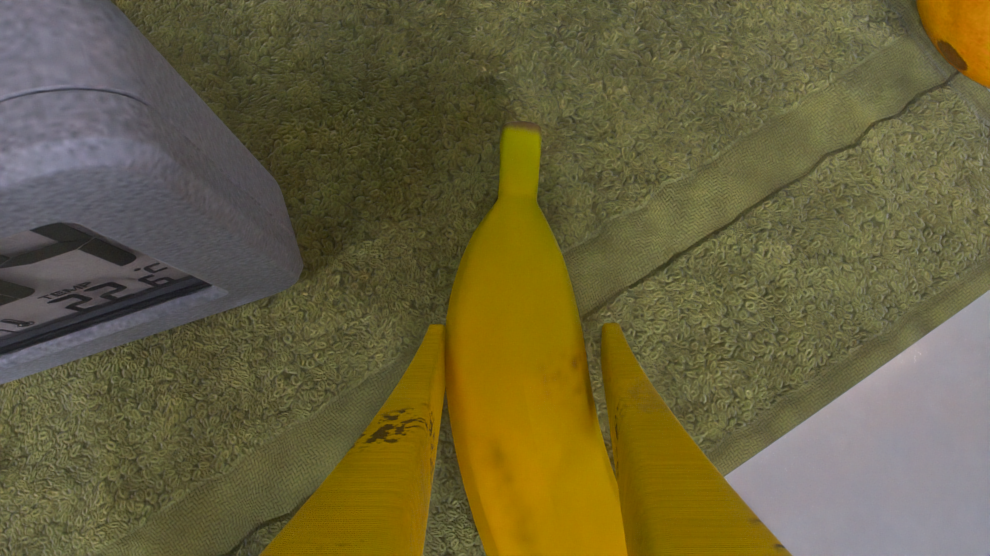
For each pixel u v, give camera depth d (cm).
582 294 18.7
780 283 18.8
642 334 18.5
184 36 19.8
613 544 14.6
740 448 18.0
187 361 18.2
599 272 18.8
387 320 18.5
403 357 18.3
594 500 14.8
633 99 19.6
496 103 19.6
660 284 18.7
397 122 19.4
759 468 18.4
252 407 18.0
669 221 19.0
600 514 14.7
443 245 18.8
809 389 18.3
